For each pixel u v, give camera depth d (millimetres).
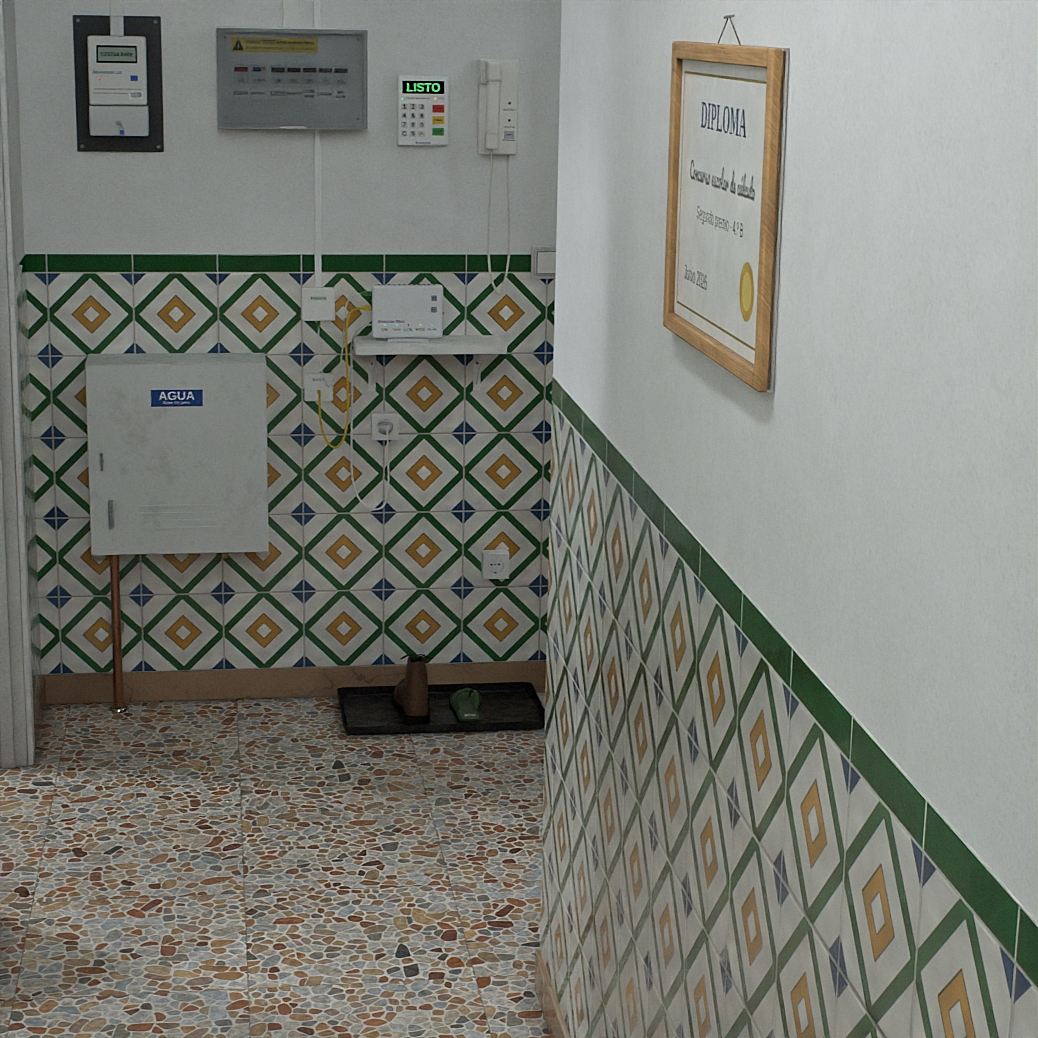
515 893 4162
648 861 2777
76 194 4923
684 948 2569
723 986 2371
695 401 2465
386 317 5006
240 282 5026
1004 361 1498
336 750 4925
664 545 2643
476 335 5137
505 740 5011
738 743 2282
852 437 1859
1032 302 1445
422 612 5293
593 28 3078
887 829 1776
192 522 4990
